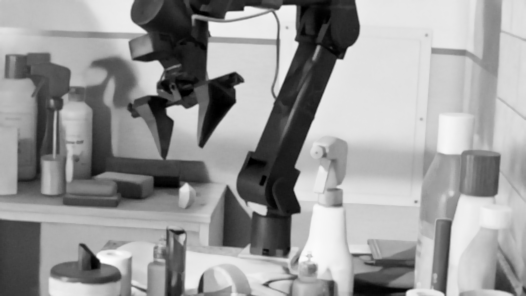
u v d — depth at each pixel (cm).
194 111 238.0
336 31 174.9
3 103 229.2
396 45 233.2
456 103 234.5
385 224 239.0
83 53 237.7
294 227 240.3
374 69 234.2
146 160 232.3
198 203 218.7
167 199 221.0
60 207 210.6
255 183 171.8
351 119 235.9
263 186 170.6
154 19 152.6
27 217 212.5
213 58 236.2
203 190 231.4
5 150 216.0
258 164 174.8
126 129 239.5
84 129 231.5
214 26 235.3
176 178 231.2
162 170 231.0
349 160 237.2
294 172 174.3
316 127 236.6
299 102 174.0
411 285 157.4
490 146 190.3
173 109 238.3
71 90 231.3
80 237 242.7
